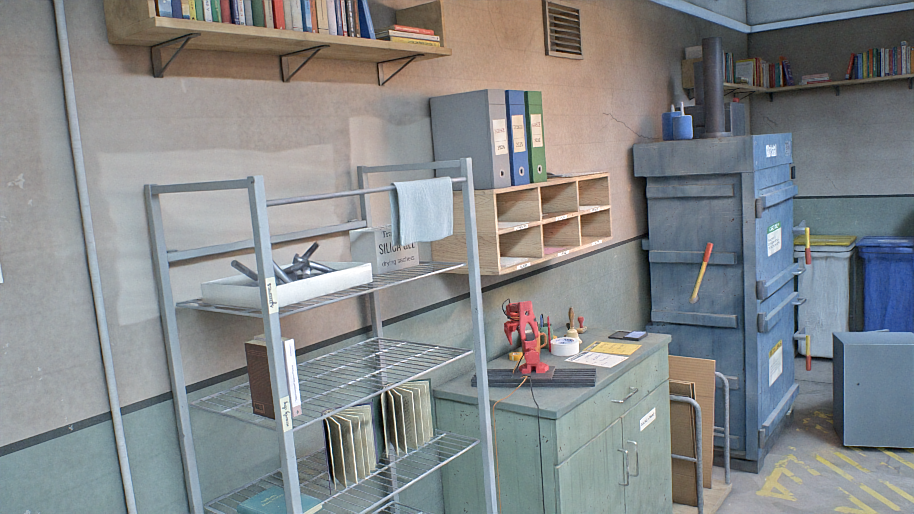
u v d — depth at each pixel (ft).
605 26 12.100
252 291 5.225
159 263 5.604
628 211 12.988
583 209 9.645
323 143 7.133
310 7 6.156
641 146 12.584
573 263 11.355
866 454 12.565
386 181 7.877
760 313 11.722
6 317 4.840
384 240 6.440
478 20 9.176
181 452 5.863
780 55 18.523
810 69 18.131
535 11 10.283
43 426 5.048
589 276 11.808
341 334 7.389
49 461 5.083
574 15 11.251
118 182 5.465
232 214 6.304
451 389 8.503
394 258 6.538
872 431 12.603
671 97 14.581
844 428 12.758
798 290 18.050
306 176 6.969
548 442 7.682
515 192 8.779
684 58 15.151
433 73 8.478
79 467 5.259
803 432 13.761
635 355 9.270
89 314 5.307
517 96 8.273
